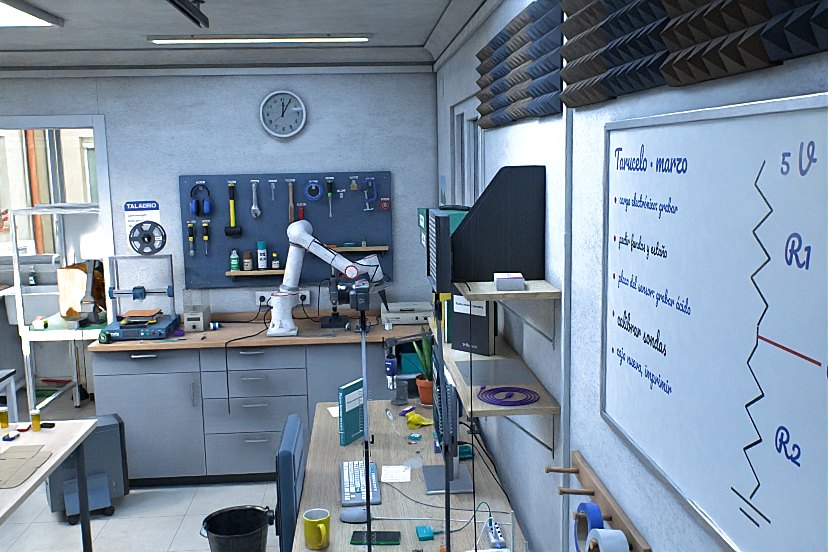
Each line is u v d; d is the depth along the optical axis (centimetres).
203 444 459.9
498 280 201.5
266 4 344.0
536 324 230.5
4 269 668.5
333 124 493.5
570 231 189.4
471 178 373.6
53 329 537.3
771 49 90.4
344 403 319.2
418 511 261.2
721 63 103.6
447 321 273.3
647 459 138.3
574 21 167.5
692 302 119.0
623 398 152.1
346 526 251.7
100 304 593.9
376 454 311.9
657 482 138.0
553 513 216.2
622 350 151.9
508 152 265.6
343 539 243.1
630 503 152.5
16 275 528.9
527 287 206.3
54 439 333.1
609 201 157.1
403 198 503.1
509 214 214.3
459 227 223.2
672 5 117.5
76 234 606.4
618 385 154.9
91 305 552.2
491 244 215.2
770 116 95.0
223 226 494.9
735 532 107.3
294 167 495.7
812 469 88.3
